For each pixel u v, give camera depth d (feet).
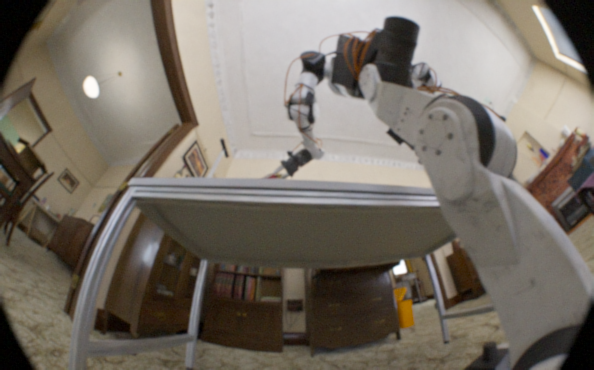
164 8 1.693
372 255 2.836
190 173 5.275
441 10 2.564
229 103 7.306
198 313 2.141
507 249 0.252
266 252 2.500
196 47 3.870
